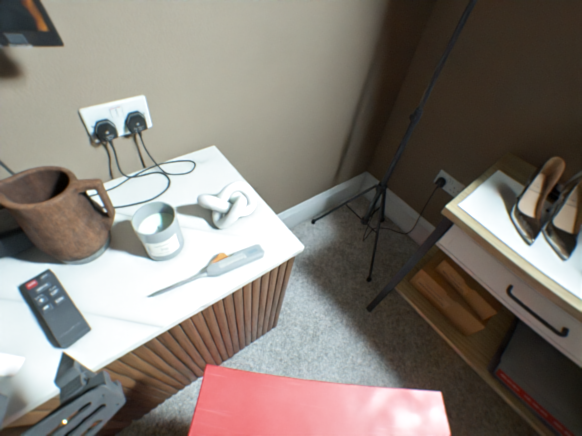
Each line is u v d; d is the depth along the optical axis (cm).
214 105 73.2
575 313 54.4
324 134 116.0
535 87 87.2
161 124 66.9
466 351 97.9
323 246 149.0
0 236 44.7
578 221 67.3
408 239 160.3
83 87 50.1
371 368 108.6
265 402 39.9
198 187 67.4
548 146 90.6
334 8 74.1
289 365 106.1
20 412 34.4
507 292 64.0
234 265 52.3
